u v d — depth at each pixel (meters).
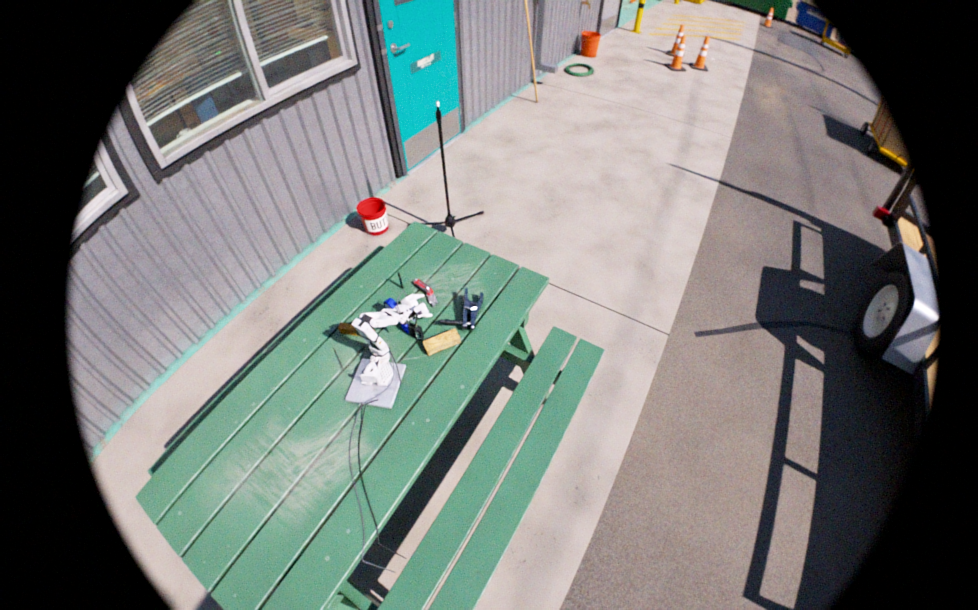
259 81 1.877
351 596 1.149
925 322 1.654
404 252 1.662
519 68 4.330
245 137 1.992
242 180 2.084
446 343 1.336
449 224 2.726
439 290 1.530
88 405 1.665
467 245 1.696
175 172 1.739
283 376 1.278
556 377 1.674
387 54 2.565
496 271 1.600
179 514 0.981
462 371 1.304
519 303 1.494
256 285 2.459
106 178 1.411
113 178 1.418
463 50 3.316
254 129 2.030
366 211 2.817
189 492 1.023
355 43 2.312
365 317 1.112
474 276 1.580
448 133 3.599
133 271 1.709
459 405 1.228
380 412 1.208
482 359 1.335
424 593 1.138
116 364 1.770
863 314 2.273
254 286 2.464
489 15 3.422
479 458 1.411
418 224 1.780
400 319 1.233
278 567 0.924
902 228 2.453
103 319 1.641
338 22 2.153
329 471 1.089
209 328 2.266
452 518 1.282
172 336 2.061
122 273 1.674
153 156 1.577
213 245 2.096
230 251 2.212
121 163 1.442
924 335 1.676
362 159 2.852
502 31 3.718
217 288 2.226
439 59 3.046
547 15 4.062
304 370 1.295
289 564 0.931
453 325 1.424
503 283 1.558
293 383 1.263
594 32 5.282
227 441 1.134
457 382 1.278
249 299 2.424
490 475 1.374
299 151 2.361
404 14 2.521
